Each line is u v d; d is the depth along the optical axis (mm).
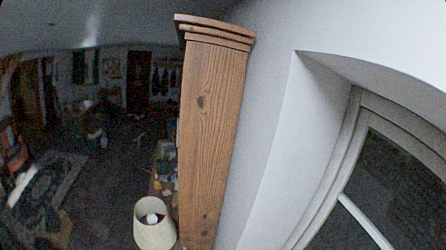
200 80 428
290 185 435
